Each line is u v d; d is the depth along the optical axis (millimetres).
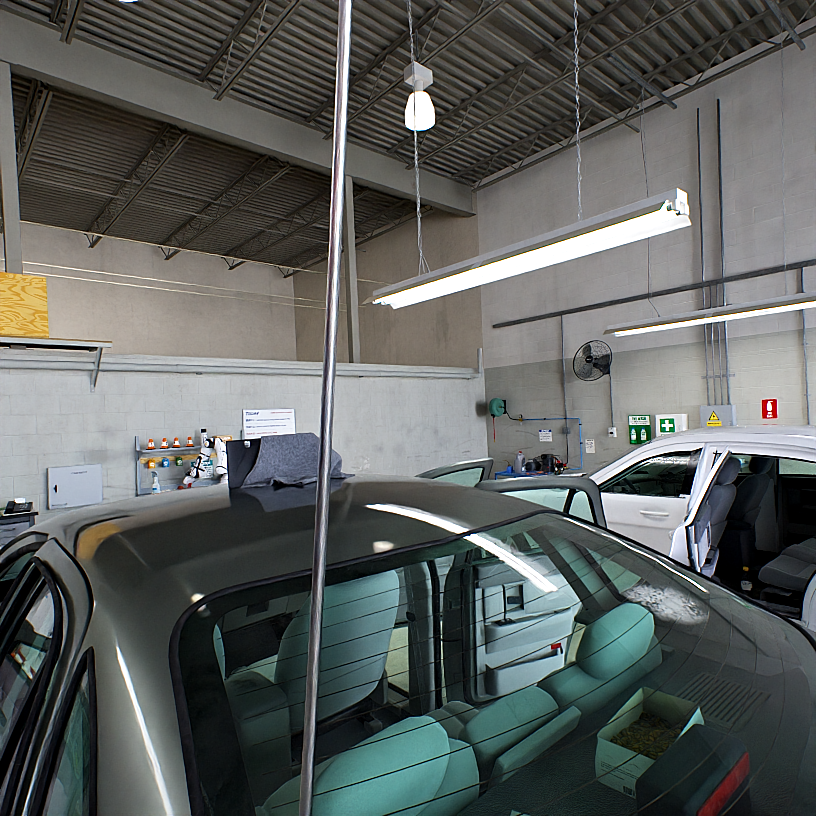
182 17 5938
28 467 5564
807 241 6469
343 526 1264
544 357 9204
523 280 9492
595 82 7411
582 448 8712
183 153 8769
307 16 5946
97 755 736
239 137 7210
